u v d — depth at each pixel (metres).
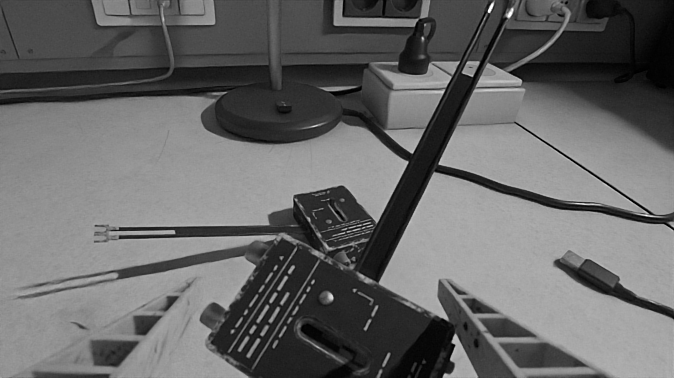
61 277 0.239
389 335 0.118
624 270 0.273
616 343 0.220
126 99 0.488
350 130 0.445
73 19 0.447
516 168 0.391
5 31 0.435
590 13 0.591
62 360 0.086
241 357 0.116
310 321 0.121
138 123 0.431
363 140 0.425
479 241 0.292
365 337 0.118
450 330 0.118
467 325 0.109
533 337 0.097
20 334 0.204
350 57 0.559
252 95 0.458
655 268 0.276
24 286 0.231
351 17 0.518
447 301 0.127
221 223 0.293
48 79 0.535
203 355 0.201
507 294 0.249
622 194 0.364
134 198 0.313
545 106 0.553
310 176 0.356
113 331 0.099
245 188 0.334
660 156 0.436
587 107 0.561
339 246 0.250
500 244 0.290
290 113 0.420
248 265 0.258
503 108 0.473
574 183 0.373
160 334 0.099
